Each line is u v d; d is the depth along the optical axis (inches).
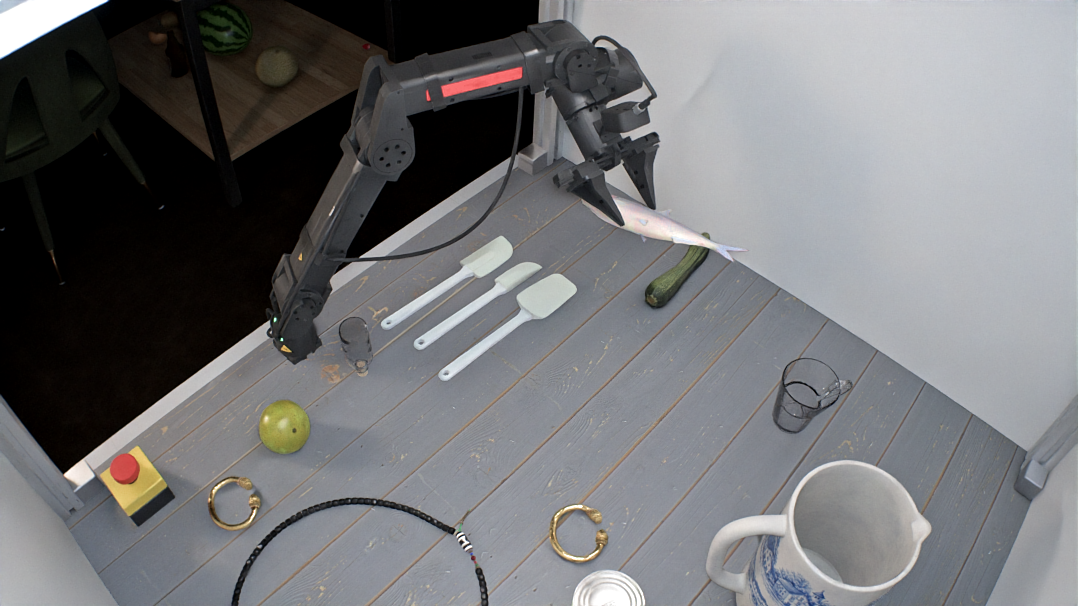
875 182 39.53
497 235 50.84
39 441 70.72
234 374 42.74
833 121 39.31
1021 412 39.92
